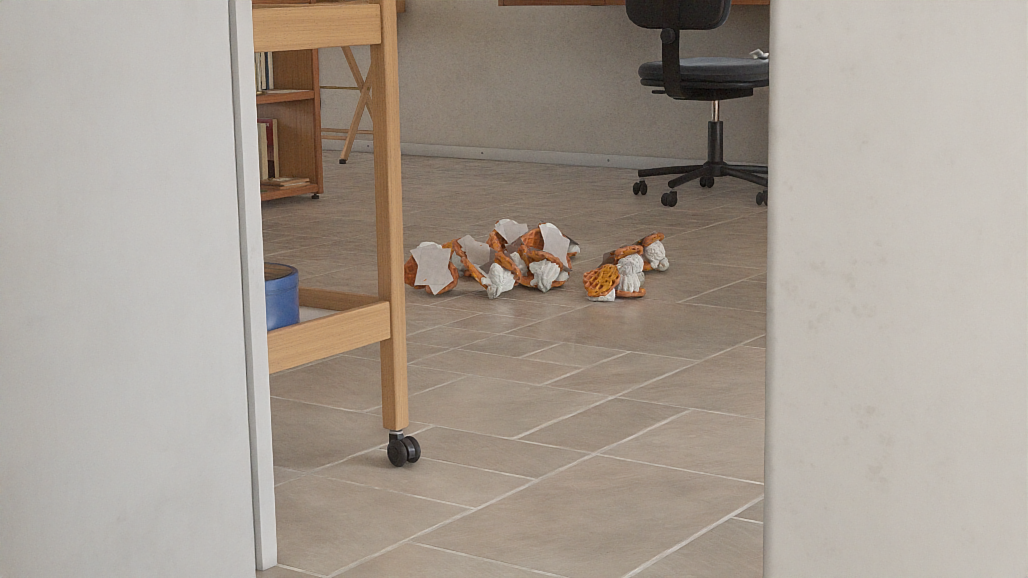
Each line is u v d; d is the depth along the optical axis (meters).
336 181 6.277
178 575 2.009
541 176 6.326
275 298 2.474
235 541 2.092
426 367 3.308
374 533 2.331
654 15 5.399
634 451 2.707
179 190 1.952
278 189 5.641
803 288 0.902
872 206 0.871
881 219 0.870
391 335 2.607
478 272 3.989
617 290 3.946
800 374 0.912
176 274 1.960
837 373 0.899
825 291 0.895
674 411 2.946
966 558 0.874
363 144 7.284
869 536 0.904
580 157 6.646
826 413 0.907
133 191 1.890
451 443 2.769
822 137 0.881
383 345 2.620
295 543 2.295
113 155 1.859
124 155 1.873
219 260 2.021
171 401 1.972
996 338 0.845
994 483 0.858
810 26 0.874
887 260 0.872
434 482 2.560
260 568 2.192
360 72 7.241
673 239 4.808
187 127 1.954
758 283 4.121
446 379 3.204
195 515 2.025
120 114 1.862
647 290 4.054
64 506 1.844
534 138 6.773
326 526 2.364
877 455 0.893
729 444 2.737
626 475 2.579
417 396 3.080
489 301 3.952
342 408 3.007
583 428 2.847
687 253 4.569
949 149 0.842
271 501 2.191
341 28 2.440
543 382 3.168
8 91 1.727
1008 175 0.827
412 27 7.036
